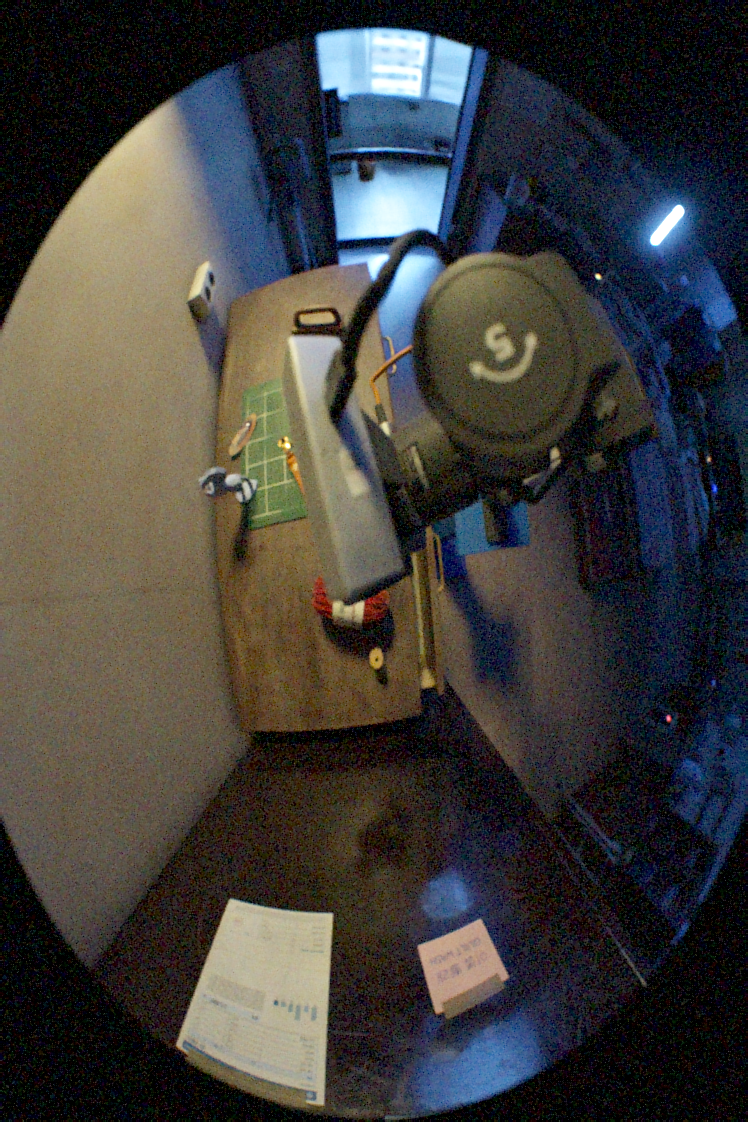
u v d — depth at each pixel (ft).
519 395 0.176
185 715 1.155
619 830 2.380
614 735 4.415
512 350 0.168
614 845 2.017
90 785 0.377
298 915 0.583
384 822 1.059
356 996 0.296
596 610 4.415
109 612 0.703
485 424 0.197
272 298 1.725
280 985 0.296
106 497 0.694
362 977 0.362
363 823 1.068
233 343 1.725
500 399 0.185
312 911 0.608
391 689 1.725
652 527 3.040
